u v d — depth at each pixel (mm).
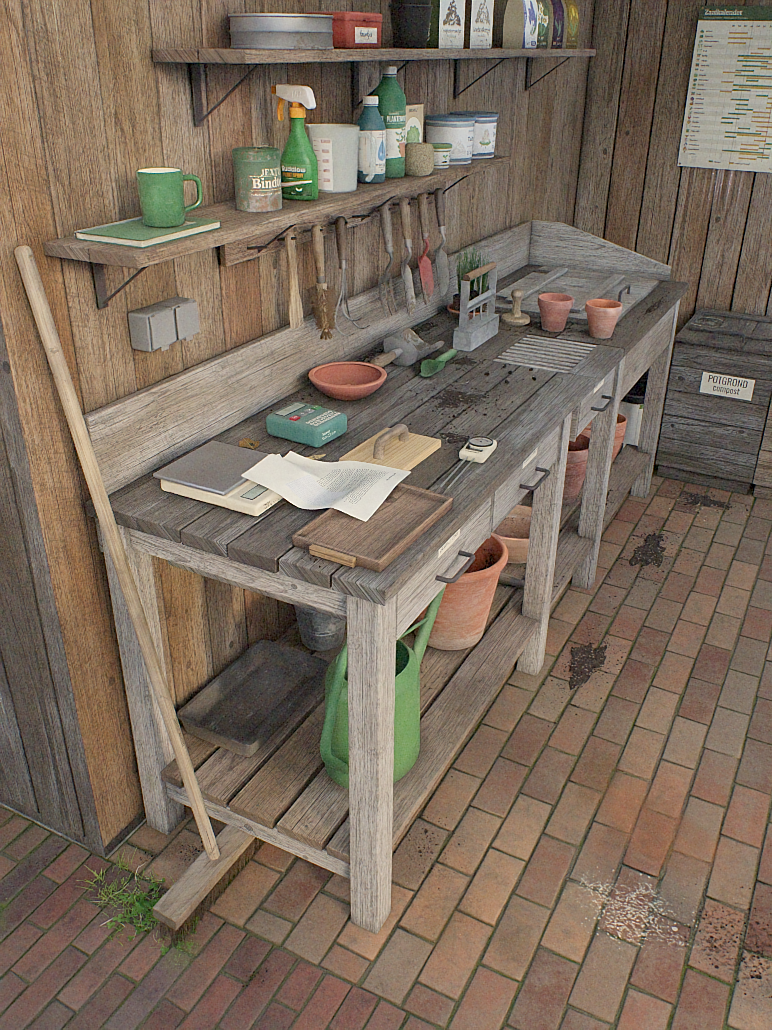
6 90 1385
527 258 3597
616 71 3777
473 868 2055
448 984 1799
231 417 2058
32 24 1397
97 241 1503
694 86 3656
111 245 1484
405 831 2148
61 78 1469
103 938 1881
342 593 1553
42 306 1491
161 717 1992
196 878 1889
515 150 3303
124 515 1693
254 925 1914
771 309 3878
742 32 3502
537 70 3318
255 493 1706
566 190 3938
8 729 2032
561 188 3871
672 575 3195
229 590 2271
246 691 2289
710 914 1950
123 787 2064
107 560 1802
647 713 2537
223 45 1795
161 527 1657
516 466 1949
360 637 1558
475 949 1869
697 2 3539
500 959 1850
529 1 2727
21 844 2098
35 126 1447
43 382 1586
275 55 1610
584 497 2964
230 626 2313
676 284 3351
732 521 3563
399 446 1940
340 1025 1720
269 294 2133
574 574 3103
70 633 1793
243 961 1838
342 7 2127
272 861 2064
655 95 3762
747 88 3573
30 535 1686
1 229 1436
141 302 1758
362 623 1542
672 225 3938
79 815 2042
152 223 1544
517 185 3402
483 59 2883
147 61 1627
